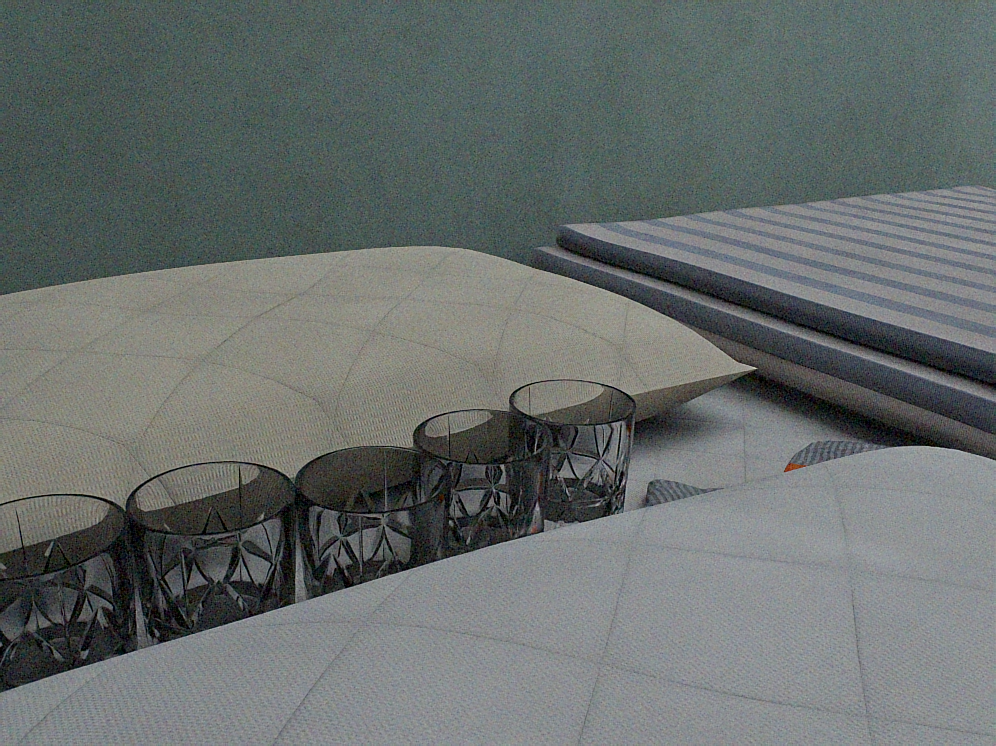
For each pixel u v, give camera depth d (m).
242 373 0.631
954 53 1.825
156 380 0.610
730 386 0.955
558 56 1.363
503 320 0.753
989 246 1.190
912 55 1.763
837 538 0.424
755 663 0.349
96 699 0.333
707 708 0.324
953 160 1.923
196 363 0.634
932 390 0.770
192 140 1.131
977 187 1.667
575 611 0.371
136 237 1.130
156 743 0.302
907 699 0.331
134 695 0.331
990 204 1.500
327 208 1.246
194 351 0.650
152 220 1.134
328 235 1.258
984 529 0.435
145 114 1.095
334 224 1.258
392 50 1.229
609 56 1.409
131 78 1.076
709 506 0.467
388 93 1.244
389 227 1.302
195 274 0.847
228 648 0.356
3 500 0.524
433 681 0.323
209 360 0.639
